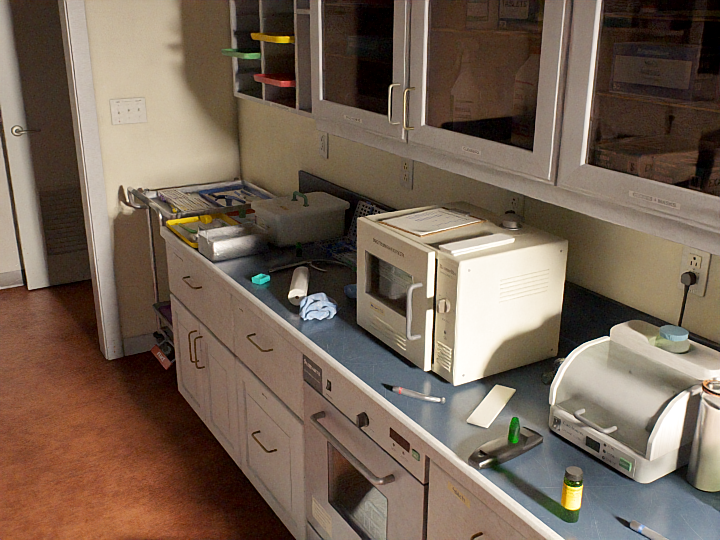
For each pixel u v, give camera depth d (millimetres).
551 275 1907
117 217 3741
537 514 1421
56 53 4480
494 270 1806
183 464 3062
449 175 2491
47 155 4617
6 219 4734
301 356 2192
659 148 1574
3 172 4648
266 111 3601
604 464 1571
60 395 3576
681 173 1446
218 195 3701
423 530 1772
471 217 2065
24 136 4521
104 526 2709
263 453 2587
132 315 3927
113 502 2835
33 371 3798
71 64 3434
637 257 1901
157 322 3877
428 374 1934
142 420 3372
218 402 2914
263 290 2467
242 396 2667
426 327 1877
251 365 2538
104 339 3886
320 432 2035
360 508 2171
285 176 3546
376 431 1875
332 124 2471
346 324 2220
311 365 2133
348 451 1933
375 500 2322
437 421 1725
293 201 2988
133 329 3951
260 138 3712
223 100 3843
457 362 1834
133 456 3113
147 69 3611
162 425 3334
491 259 1791
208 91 3791
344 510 2160
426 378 1914
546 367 1971
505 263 1817
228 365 2764
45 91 4509
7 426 3323
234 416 2779
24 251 4710
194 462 3075
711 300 1744
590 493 1480
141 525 2715
